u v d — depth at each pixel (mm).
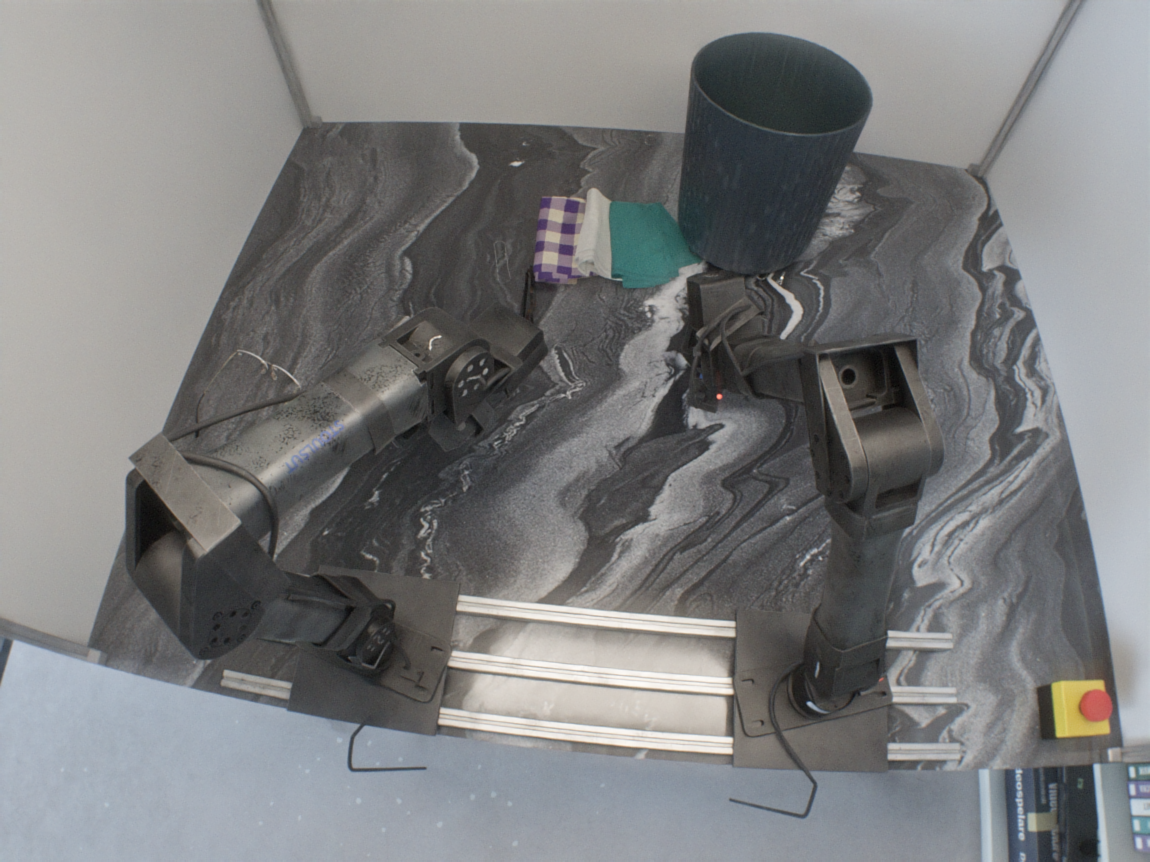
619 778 1478
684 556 839
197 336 1008
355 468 904
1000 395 945
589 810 1444
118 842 1375
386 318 1026
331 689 740
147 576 397
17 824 1374
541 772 1487
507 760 1500
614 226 1077
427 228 1116
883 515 495
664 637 791
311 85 1193
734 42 883
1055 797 1231
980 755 708
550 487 887
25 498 671
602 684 753
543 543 851
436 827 1427
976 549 832
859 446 468
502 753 1508
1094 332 856
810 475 889
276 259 1093
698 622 779
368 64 1146
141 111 791
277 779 1471
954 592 806
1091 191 857
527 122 1244
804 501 871
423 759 1501
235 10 956
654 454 908
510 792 1465
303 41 1103
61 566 734
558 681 769
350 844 1404
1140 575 721
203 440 928
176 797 1439
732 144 813
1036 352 983
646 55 1087
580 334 1004
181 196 916
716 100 963
